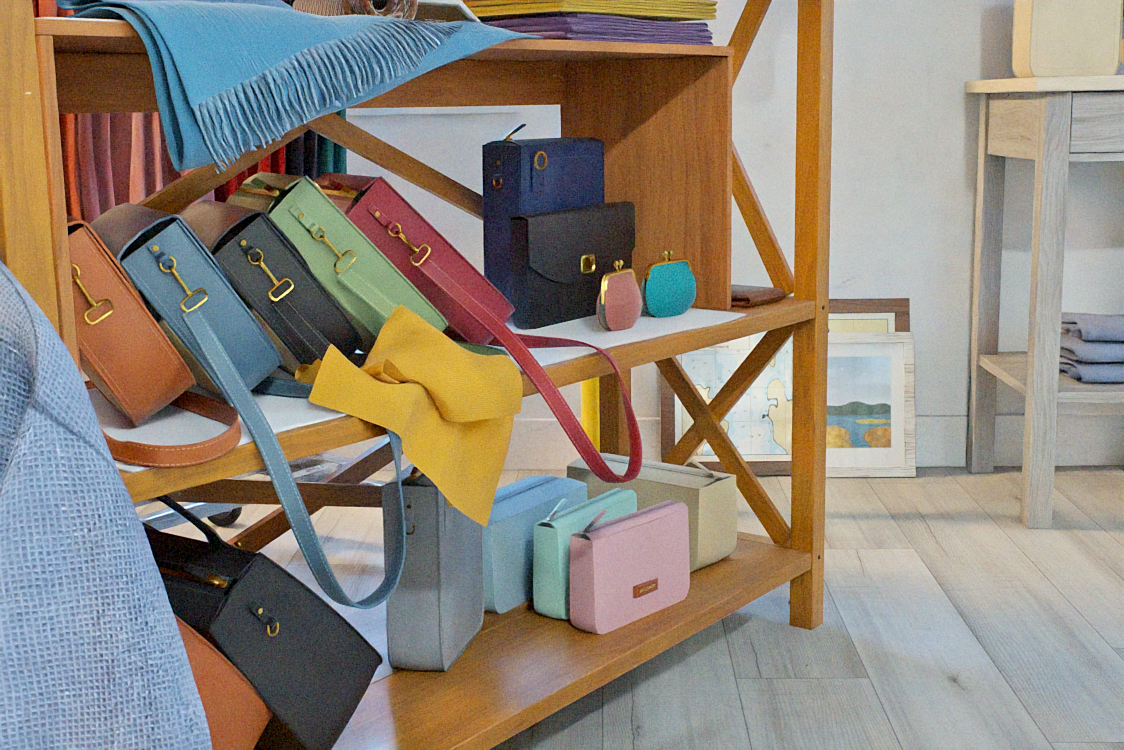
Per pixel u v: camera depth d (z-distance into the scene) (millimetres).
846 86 2972
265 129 1251
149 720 859
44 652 831
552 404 1532
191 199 1627
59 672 837
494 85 1962
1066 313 2880
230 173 1667
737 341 3048
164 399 1297
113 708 848
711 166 1967
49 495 828
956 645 2089
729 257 1978
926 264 3033
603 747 1779
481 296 1627
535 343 1681
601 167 2015
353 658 1474
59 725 840
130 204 1462
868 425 3018
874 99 2975
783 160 3004
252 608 1362
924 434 3085
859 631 2150
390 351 1433
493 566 1876
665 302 1909
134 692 854
